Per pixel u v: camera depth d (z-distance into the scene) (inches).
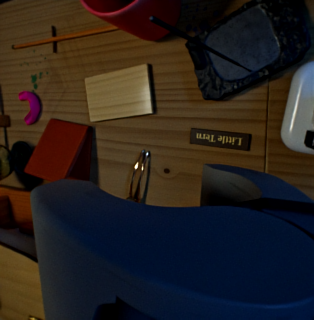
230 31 12.63
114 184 17.94
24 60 20.17
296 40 11.41
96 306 2.91
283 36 11.61
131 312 2.53
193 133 14.72
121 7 14.40
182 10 14.19
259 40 12.12
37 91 20.01
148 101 15.49
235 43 12.61
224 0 13.18
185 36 6.34
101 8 12.90
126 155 17.16
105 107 16.94
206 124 14.48
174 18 13.50
